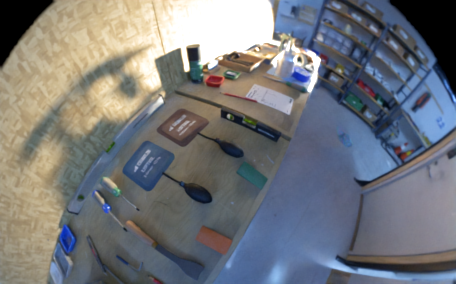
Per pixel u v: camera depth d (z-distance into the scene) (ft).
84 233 1.115
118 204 1.241
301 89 1.818
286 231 3.918
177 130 1.514
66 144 0.828
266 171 1.367
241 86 1.841
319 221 3.994
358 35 2.202
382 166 4.854
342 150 4.983
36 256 0.612
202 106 1.667
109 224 1.170
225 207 1.250
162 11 0.671
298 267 3.544
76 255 1.016
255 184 1.305
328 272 3.411
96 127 1.086
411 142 3.882
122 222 1.184
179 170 1.363
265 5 1.523
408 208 1.733
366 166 4.775
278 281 3.429
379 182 3.335
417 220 1.271
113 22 0.432
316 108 5.832
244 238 3.867
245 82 1.887
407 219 1.667
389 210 2.545
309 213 4.088
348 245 3.665
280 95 1.796
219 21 1.332
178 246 1.134
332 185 4.414
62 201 0.989
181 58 1.469
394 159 5.131
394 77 2.362
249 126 1.495
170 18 0.821
